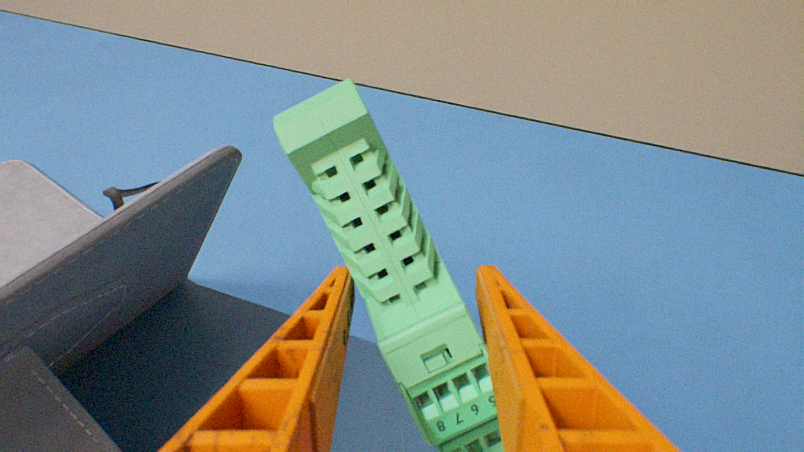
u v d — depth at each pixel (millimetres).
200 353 317
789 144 380
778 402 280
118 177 429
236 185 415
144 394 302
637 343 307
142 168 435
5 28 615
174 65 540
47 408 202
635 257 348
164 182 178
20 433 197
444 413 138
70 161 446
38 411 200
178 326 331
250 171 425
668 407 281
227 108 485
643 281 335
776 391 284
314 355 109
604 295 329
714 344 304
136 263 221
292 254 365
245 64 535
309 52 500
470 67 443
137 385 305
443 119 457
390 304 146
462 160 420
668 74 383
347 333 144
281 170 424
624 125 420
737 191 382
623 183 394
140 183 422
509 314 127
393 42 457
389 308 146
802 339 303
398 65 469
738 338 305
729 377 290
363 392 295
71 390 306
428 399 146
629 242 356
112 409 297
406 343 137
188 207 207
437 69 456
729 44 356
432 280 146
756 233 356
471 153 425
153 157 443
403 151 432
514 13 400
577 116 431
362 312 330
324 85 502
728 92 374
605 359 301
